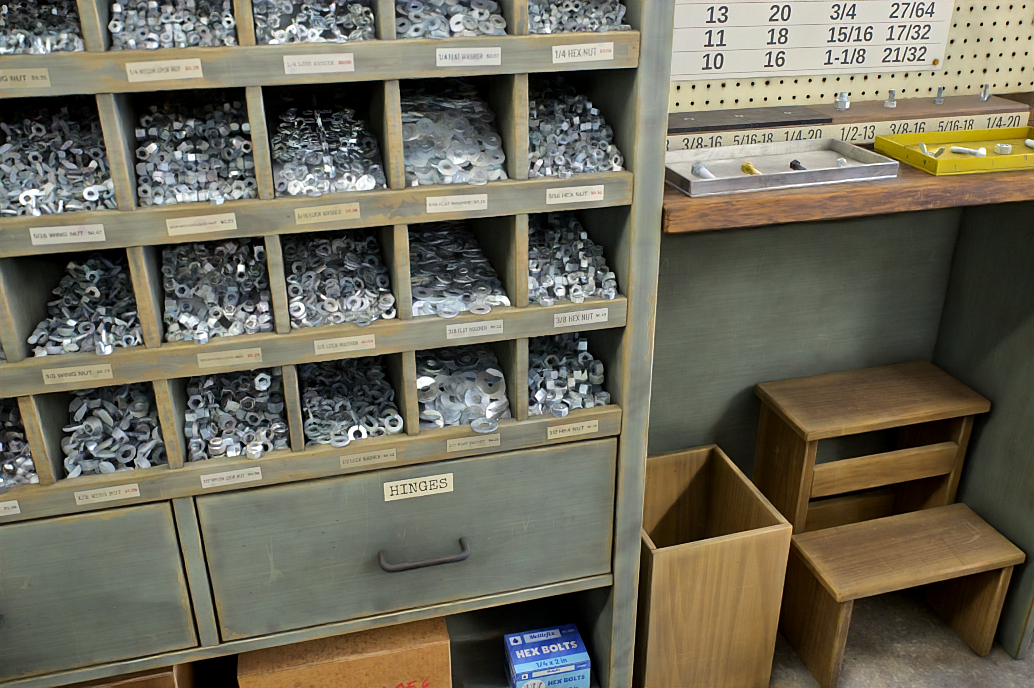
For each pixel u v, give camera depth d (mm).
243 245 1164
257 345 1060
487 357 1269
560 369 1268
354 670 1331
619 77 1100
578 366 1284
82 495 1082
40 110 1063
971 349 1700
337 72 958
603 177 1083
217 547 1162
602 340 1275
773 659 1688
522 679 1423
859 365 1772
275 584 1207
